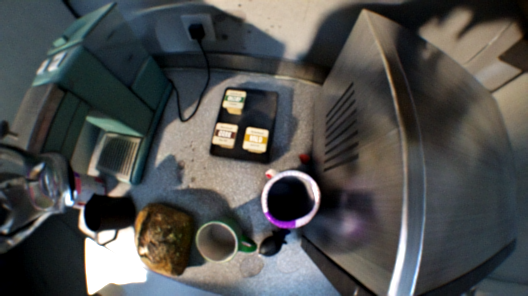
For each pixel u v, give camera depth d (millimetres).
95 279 321
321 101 361
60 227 971
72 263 868
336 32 294
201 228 256
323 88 355
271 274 315
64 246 910
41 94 101
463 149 104
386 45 137
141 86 304
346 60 230
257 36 349
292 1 246
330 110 293
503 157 107
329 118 295
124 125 282
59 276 752
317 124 373
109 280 333
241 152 392
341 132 232
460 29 143
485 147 108
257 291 301
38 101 97
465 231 79
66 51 125
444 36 181
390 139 120
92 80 173
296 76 452
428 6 149
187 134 404
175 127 409
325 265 186
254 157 389
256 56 404
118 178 330
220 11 285
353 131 195
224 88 446
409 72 127
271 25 313
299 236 343
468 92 136
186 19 296
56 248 871
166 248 254
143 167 364
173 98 435
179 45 389
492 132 119
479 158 103
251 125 412
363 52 173
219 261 241
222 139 352
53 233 923
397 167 107
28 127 85
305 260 326
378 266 96
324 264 190
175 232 277
